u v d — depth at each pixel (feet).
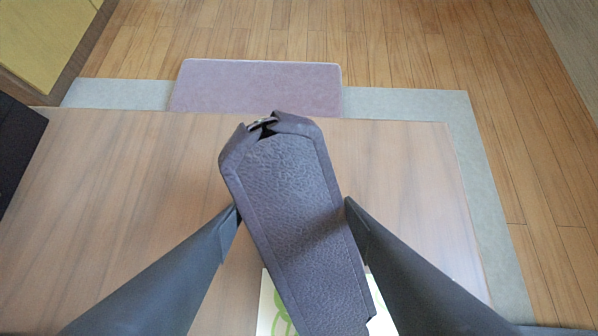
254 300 0.749
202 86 2.340
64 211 0.870
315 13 3.141
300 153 0.441
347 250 0.527
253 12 3.162
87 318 0.184
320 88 2.314
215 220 0.384
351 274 0.546
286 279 0.501
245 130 0.413
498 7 3.150
